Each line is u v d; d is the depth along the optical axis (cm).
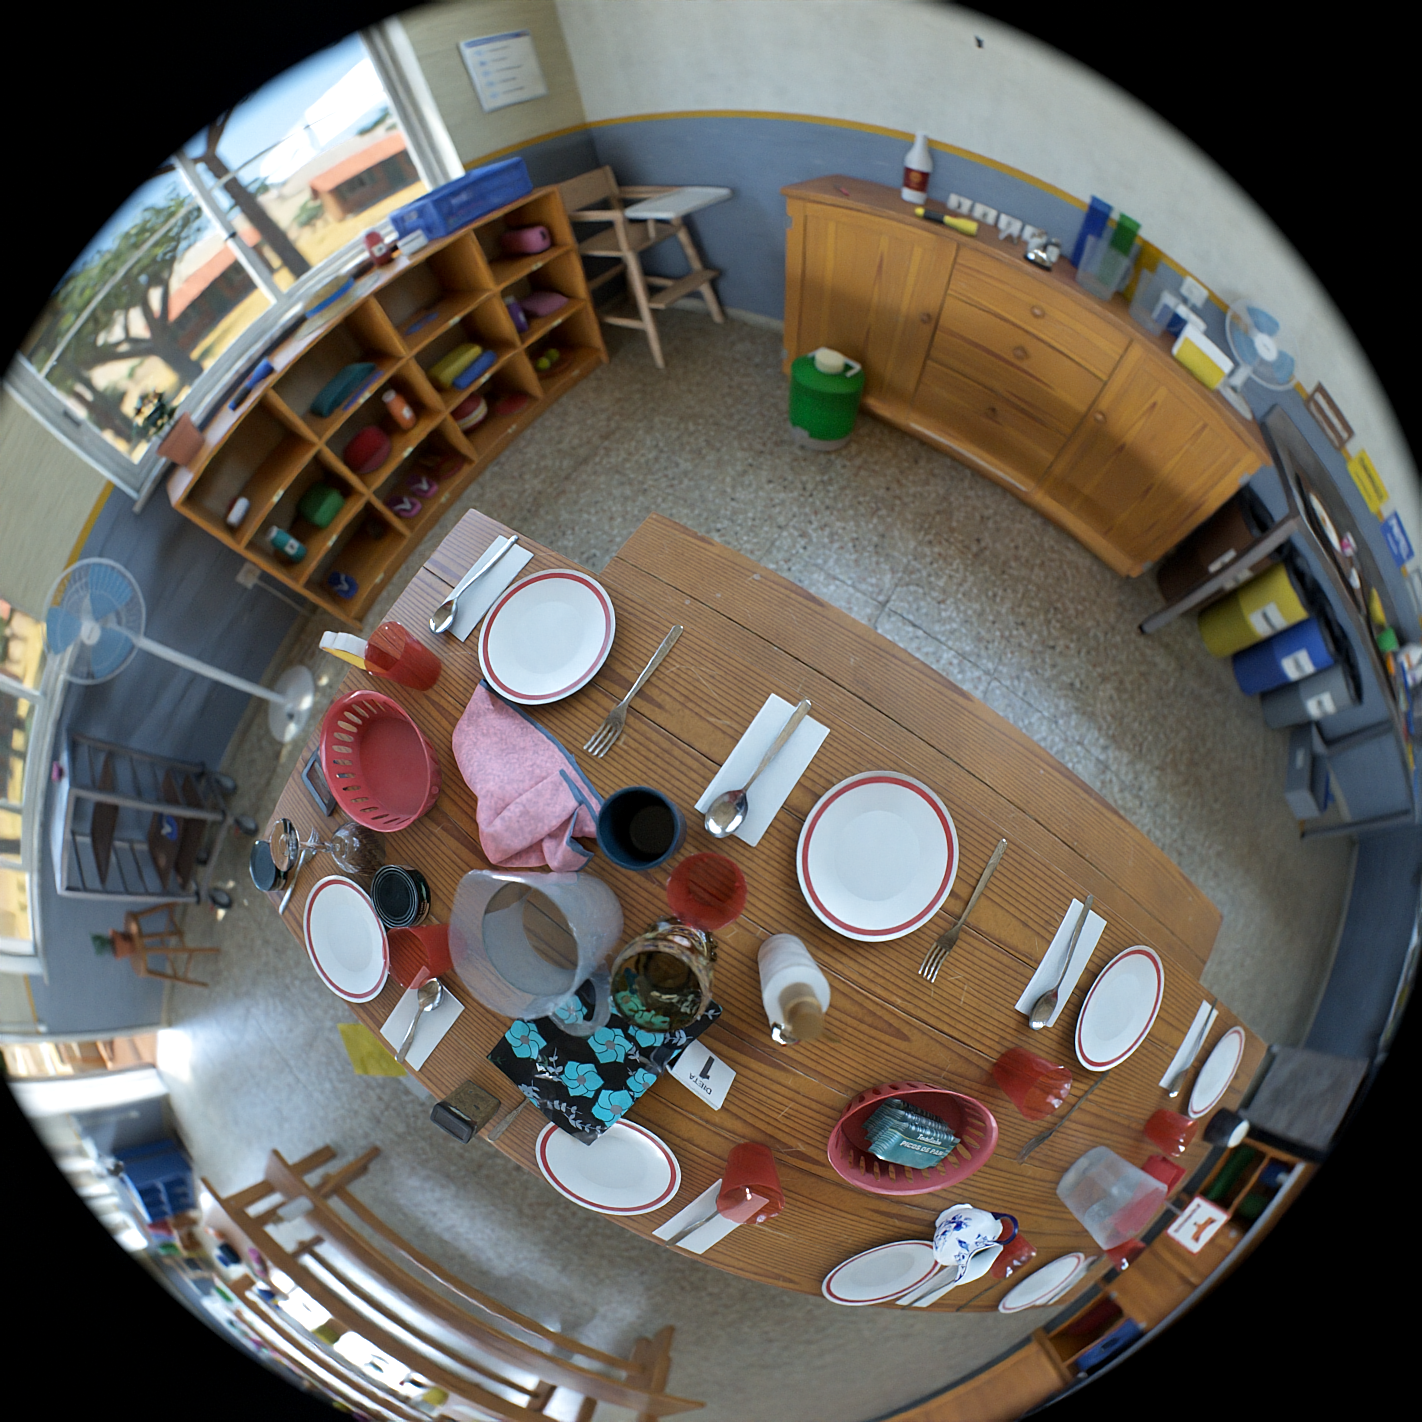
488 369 130.9
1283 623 72.0
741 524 145.2
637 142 87.6
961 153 47.4
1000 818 75.4
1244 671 105.5
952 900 47.5
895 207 66.6
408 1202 98.1
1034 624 128.0
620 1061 46.7
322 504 114.9
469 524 66.3
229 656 127.8
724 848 51.7
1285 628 77.2
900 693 82.7
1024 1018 42.4
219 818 119.7
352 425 123.5
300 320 77.1
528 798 51.4
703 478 151.2
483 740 56.2
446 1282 65.1
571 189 98.8
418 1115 109.3
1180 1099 31.1
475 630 61.4
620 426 161.7
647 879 51.7
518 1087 46.1
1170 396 58.0
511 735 56.9
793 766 52.8
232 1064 114.9
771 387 160.4
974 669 127.0
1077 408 86.6
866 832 49.9
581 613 59.4
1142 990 39.1
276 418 92.1
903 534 139.4
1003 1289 25.3
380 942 51.2
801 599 88.7
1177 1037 35.5
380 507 130.5
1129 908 66.7
